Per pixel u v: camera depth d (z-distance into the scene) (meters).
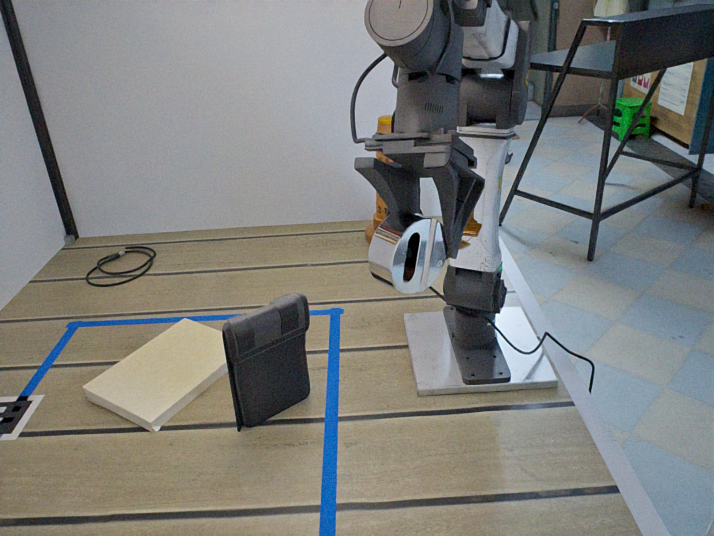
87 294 1.150
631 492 0.662
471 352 0.874
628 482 0.675
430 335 0.937
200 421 0.805
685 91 4.314
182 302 1.102
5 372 0.930
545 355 0.875
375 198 1.384
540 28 5.788
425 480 0.693
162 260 1.270
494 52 0.665
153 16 1.187
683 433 1.844
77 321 1.060
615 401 1.998
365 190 1.374
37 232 1.257
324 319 1.023
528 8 6.144
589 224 3.310
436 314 0.992
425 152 0.470
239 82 1.253
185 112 1.279
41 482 0.718
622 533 0.611
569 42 5.211
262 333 0.731
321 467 0.720
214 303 1.092
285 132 1.306
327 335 0.978
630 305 2.533
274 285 1.142
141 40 1.208
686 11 2.709
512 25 0.691
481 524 0.633
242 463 0.732
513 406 0.798
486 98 0.731
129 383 0.854
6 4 1.149
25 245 1.208
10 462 0.751
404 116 0.508
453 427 0.769
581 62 2.777
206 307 1.081
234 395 0.757
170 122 1.288
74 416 0.827
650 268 2.817
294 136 1.310
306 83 1.258
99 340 1.000
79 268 1.257
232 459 0.739
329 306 1.061
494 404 0.804
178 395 0.828
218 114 1.283
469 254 0.802
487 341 0.876
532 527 0.626
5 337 1.024
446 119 0.504
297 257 1.247
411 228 0.503
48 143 1.286
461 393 0.829
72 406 0.847
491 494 0.668
